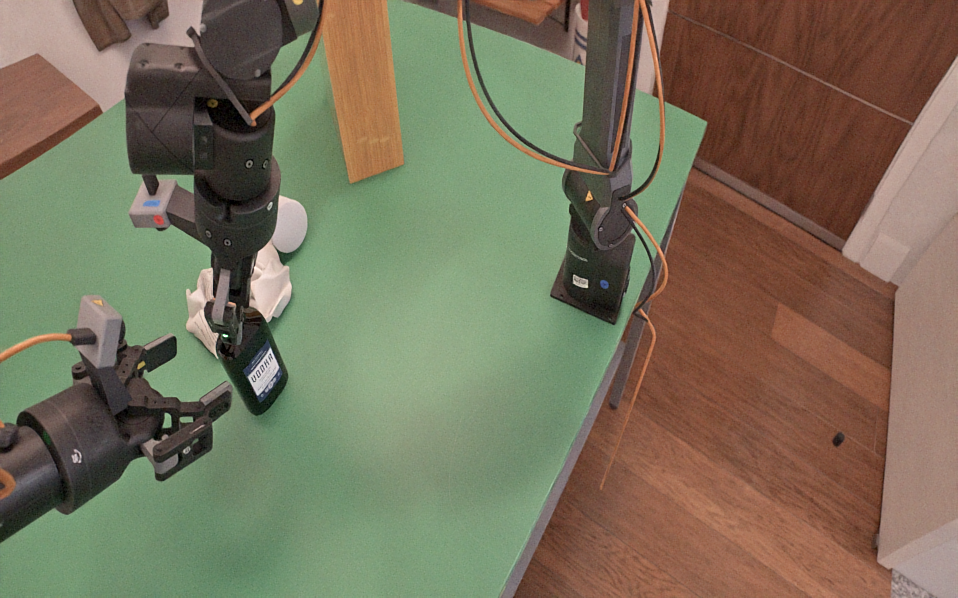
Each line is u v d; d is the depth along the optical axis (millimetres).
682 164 826
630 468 1412
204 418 404
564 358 619
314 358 616
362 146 761
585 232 599
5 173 868
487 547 496
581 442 1209
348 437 560
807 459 1406
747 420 1485
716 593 1211
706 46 1824
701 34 1811
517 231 735
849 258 1863
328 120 890
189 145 320
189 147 320
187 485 519
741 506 1337
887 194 1641
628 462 1422
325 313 654
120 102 964
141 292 672
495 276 689
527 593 1230
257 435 557
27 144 890
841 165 1714
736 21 1698
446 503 521
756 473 1389
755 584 1217
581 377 604
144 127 300
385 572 480
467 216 751
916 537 1097
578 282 640
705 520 1321
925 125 1457
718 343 1643
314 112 906
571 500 1364
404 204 765
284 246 685
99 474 337
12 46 1082
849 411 1490
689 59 1897
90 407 338
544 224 743
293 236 693
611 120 485
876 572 1214
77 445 321
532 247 718
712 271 1818
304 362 612
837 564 1231
